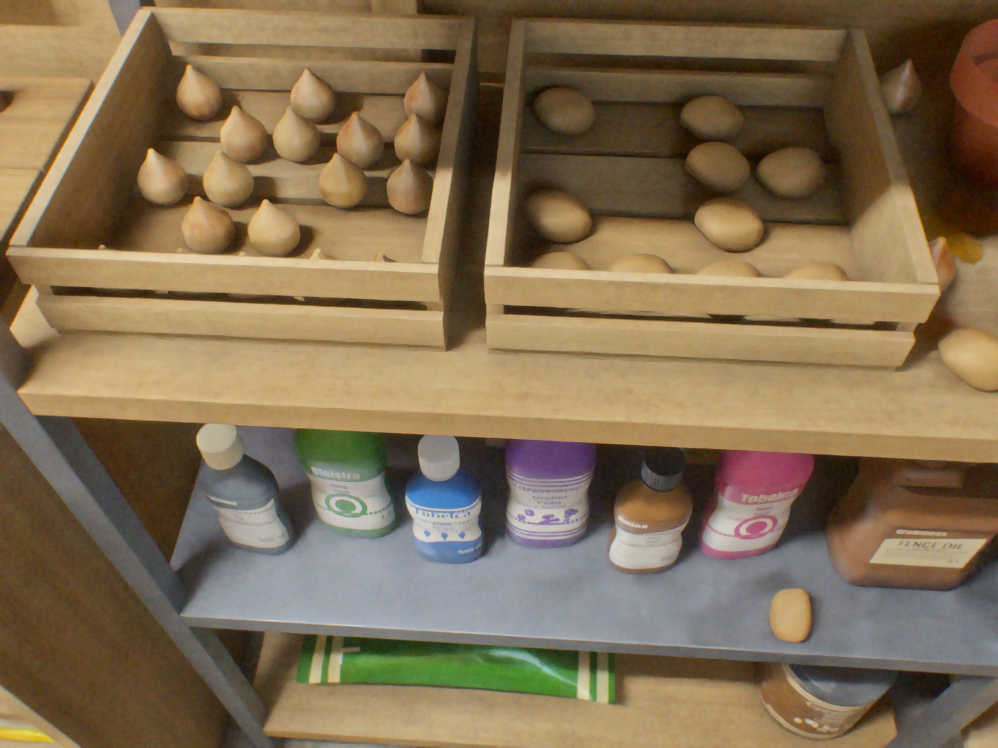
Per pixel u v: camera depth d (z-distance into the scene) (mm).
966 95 717
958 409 634
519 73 725
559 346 649
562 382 652
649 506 883
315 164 787
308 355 670
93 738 981
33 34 931
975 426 625
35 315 696
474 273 718
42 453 718
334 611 971
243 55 933
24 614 838
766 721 1286
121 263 611
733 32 767
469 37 756
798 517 1032
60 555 896
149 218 748
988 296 697
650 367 659
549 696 1311
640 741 1272
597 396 644
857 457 1079
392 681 1268
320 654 1286
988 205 758
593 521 1032
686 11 863
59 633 901
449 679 1261
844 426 627
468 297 702
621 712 1296
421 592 983
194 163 790
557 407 639
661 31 771
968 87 712
